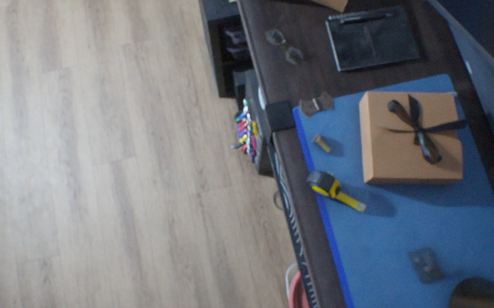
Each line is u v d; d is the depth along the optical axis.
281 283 2.088
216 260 2.115
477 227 0.982
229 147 2.276
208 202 2.194
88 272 2.093
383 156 0.943
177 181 2.223
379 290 0.942
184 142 2.281
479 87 1.053
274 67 1.092
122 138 2.284
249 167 2.246
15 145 2.268
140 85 2.370
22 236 2.137
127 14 2.493
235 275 2.096
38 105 2.332
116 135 2.289
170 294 2.069
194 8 2.507
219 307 2.055
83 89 2.360
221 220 2.169
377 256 0.963
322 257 0.963
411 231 0.979
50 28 2.465
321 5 1.143
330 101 1.063
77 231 2.148
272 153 1.148
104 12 2.496
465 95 1.075
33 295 2.058
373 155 0.943
